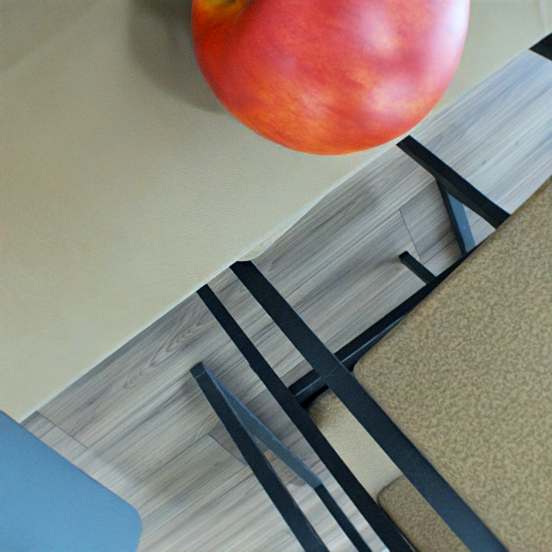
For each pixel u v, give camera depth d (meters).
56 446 1.285
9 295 0.199
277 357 1.440
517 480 0.447
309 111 0.144
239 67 0.143
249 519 1.754
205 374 1.309
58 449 1.292
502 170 1.458
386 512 0.684
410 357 0.524
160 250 0.216
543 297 0.495
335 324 1.469
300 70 0.136
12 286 0.198
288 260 1.302
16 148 0.175
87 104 0.178
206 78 0.157
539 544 0.420
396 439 0.513
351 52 0.134
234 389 1.433
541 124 1.439
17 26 0.157
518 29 0.235
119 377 1.264
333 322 1.463
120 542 0.089
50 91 0.171
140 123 0.189
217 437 1.496
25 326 0.207
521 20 0.233
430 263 1.511
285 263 1.303
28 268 0.197
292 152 0.220
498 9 0.226
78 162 0.187
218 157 0.208
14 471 0.081
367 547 1.584
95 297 0.214
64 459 0.089
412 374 0.517
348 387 0.549
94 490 0.090
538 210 0.526
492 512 0.445
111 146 0.189
